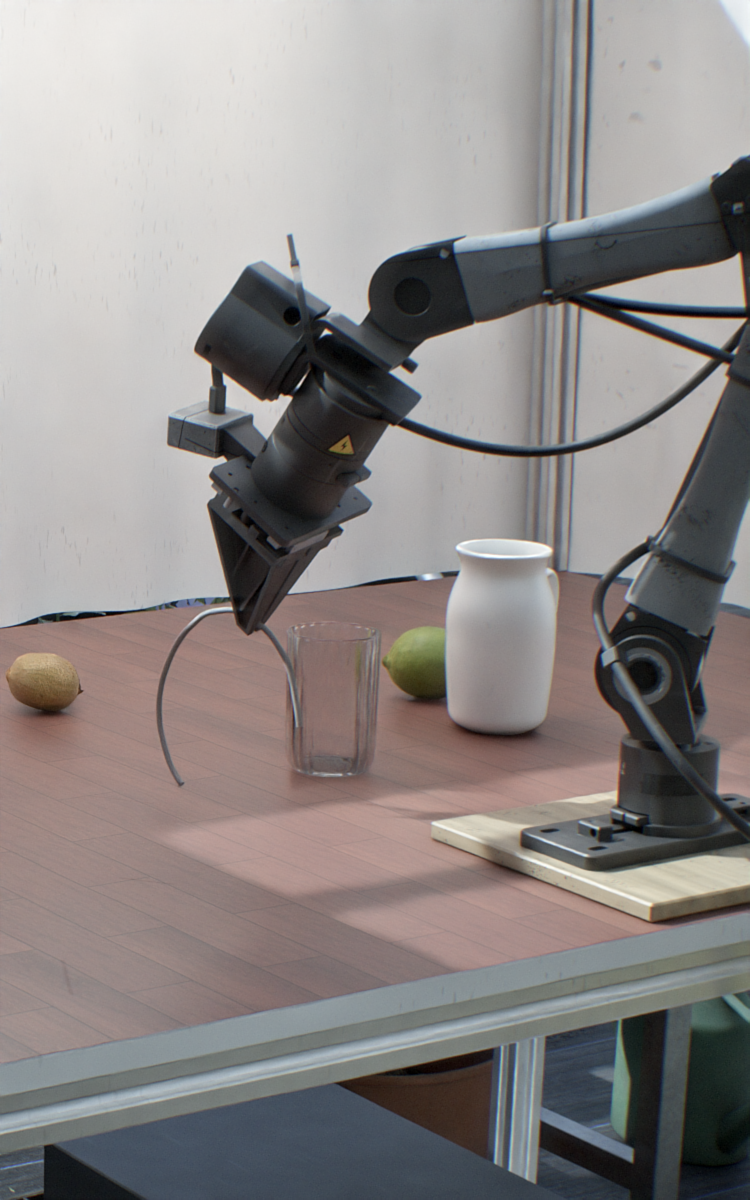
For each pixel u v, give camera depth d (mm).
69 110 2624
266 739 2303
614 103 2833
